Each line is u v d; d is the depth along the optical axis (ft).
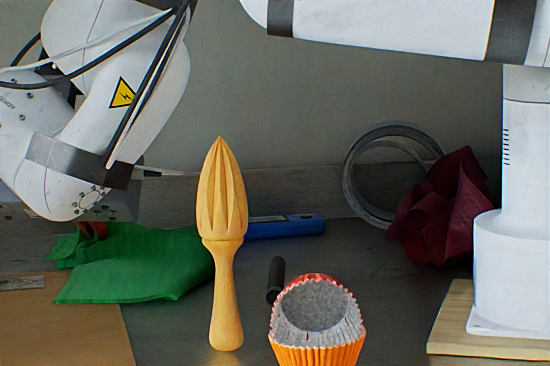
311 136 4.307
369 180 4.300
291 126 4.290
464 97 4.362
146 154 4.234
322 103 4.291
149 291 3.309
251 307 3.233
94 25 2.774
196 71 4.205
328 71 4.273
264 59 4.232
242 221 2.804
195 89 4.216
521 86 2.823
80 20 2.790
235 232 2.793
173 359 2.827
